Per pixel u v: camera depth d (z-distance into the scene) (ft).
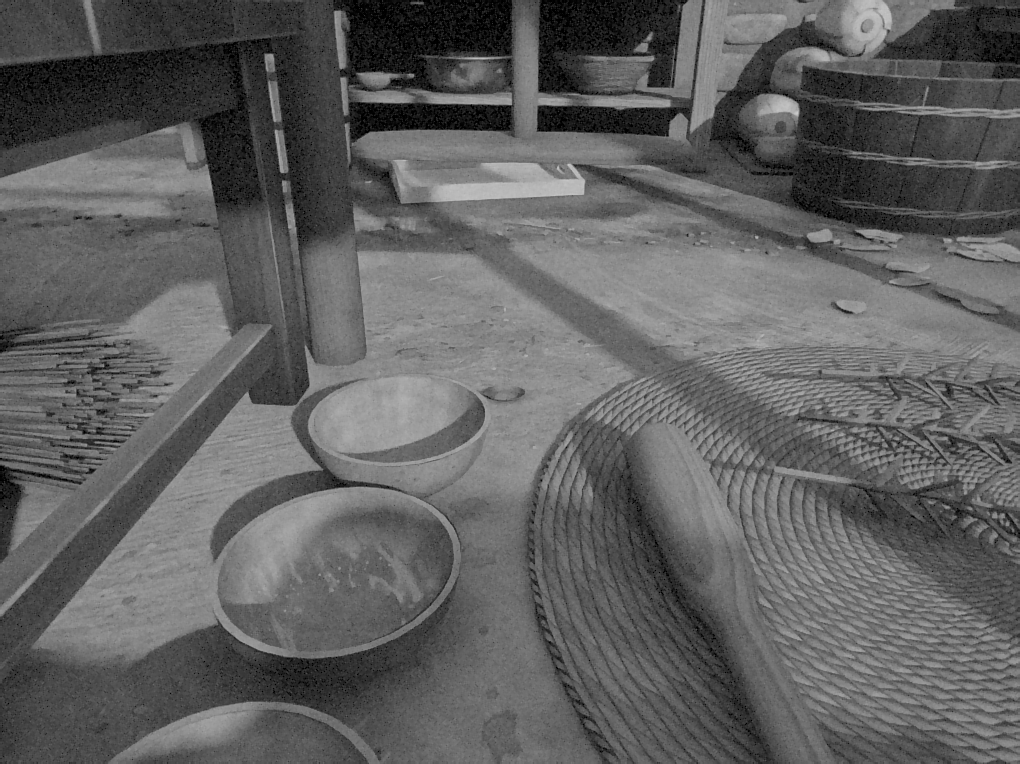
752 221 5.118
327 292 2.869
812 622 1.742
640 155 2.687
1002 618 1.757
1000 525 2.073
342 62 5.661
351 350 3.009
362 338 3.048
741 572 1.647
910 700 1.548
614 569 1.901
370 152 2.773
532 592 1.875
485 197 5.614
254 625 1.646
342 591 1.833
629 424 2.560
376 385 2.426
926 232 4.857
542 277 4.040
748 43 7.729
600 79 6.743
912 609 1.782
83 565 1.580
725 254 4.434
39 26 1.168
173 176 6.322
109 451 2.272
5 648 1.363
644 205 5.508
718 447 2.430
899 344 3.267
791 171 6.518
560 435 2.559
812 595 1.822
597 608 1.778
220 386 2.184
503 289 3.866
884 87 4.580
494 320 3.486
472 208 5.395
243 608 1.652
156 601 1.838
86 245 4.518
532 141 2.795
